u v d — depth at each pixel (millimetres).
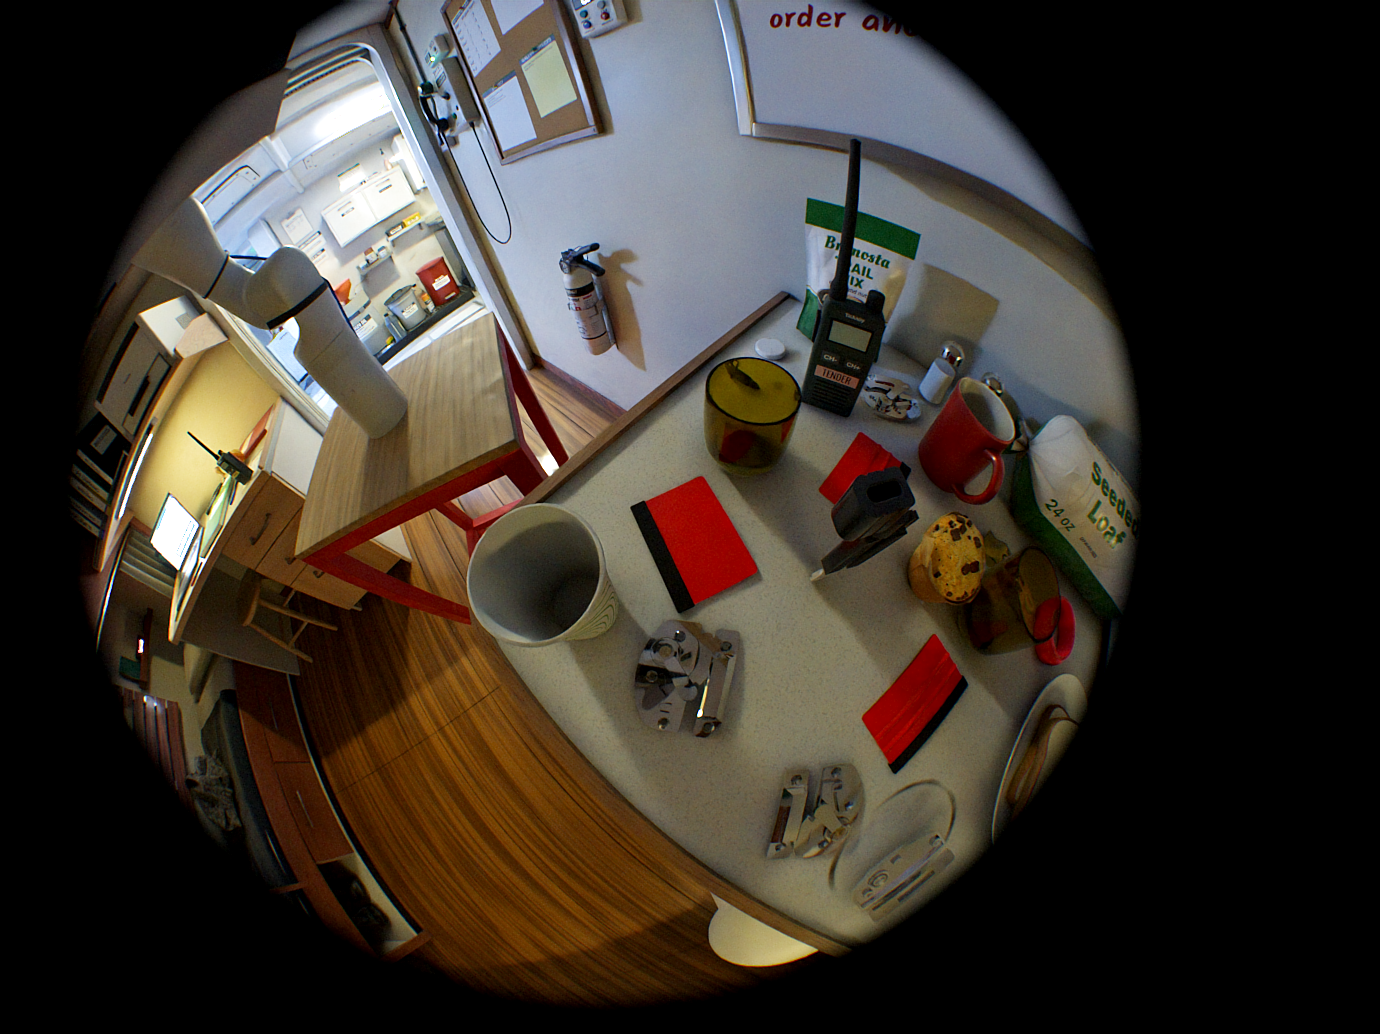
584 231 668
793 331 374
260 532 597
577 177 526
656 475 303
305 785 498
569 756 178
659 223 502
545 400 1531
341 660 988
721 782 150
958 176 78
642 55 200
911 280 236
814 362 260
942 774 78
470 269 1229
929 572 149
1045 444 108
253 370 714
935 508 206
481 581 174
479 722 801
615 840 521
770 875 86
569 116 371
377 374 390
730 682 189
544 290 1058
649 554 264
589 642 234
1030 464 130
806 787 124
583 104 327
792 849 96
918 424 255
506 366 501
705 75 193
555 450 903
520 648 241
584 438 1335
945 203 127
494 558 188
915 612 170
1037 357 120
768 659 195
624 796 158
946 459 191
